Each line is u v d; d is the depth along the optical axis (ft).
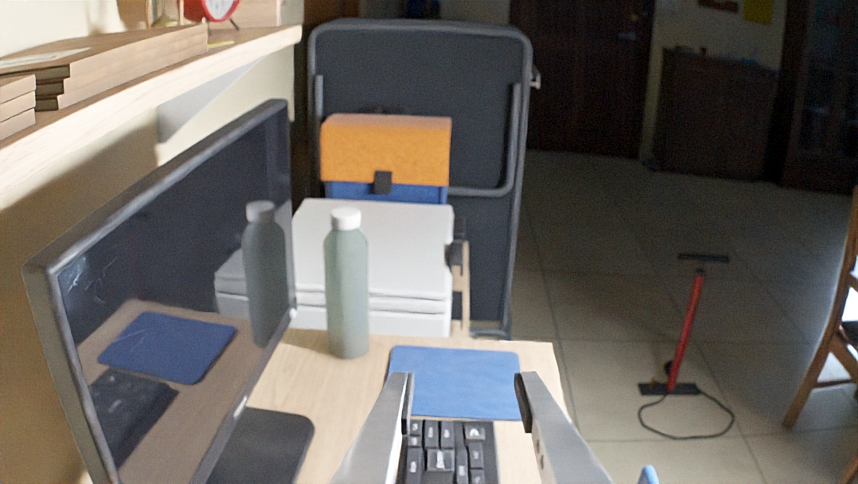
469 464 2.385
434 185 4.693
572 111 15.382
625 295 8.986
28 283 1.062
